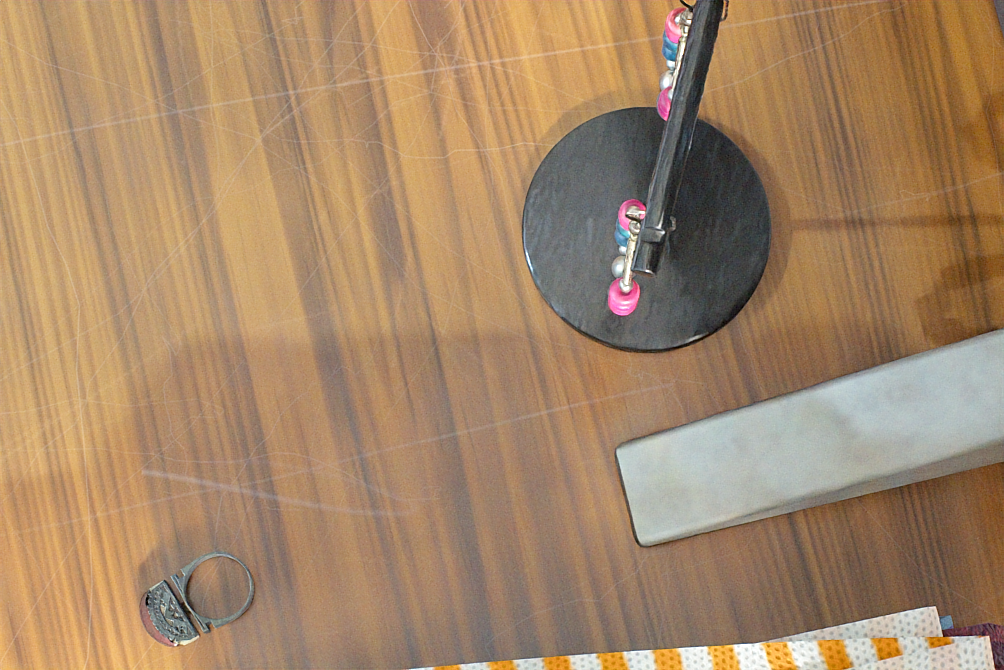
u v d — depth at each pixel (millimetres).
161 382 636
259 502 632
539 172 642
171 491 632
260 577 629
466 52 651
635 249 525
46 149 645
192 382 636
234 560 630
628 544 632
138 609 627
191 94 648
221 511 631
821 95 650
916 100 651
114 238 642
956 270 644
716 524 617
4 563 629
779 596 630
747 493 613
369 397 636
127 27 650
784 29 653
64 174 644
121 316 639
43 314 638
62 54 649
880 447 599
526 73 650
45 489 632
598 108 649
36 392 635
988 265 644
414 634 627
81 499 631
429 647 627
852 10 654
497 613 628
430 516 632
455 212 644
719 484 616
